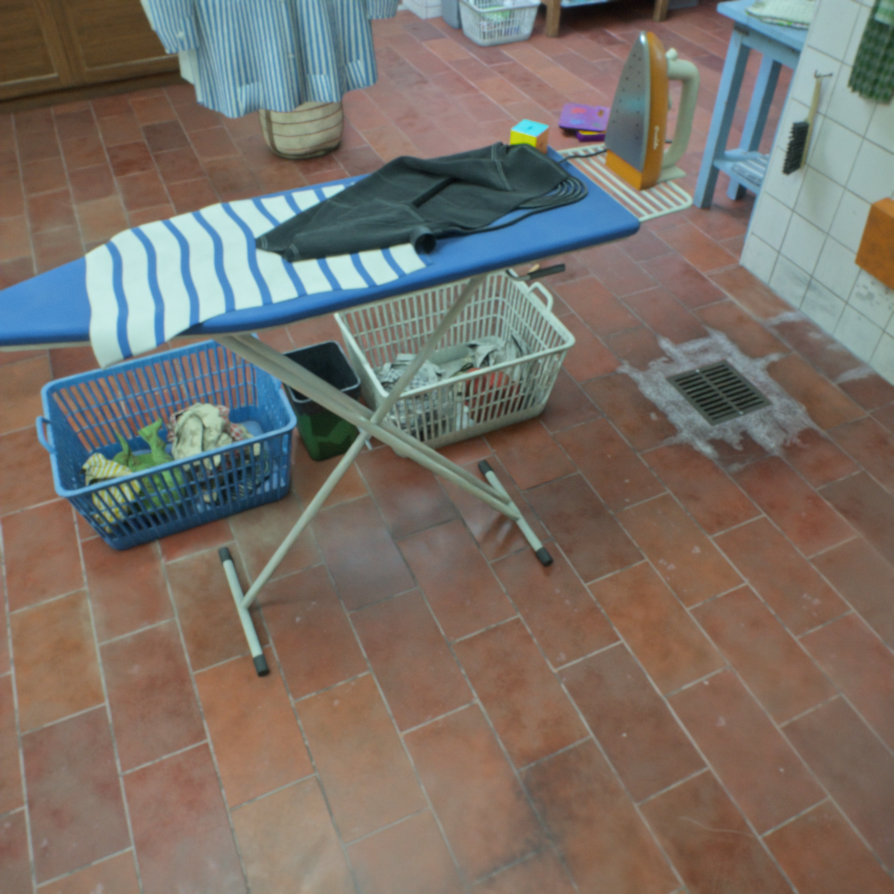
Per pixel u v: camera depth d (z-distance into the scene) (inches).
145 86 150.61
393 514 77.88
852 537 76.36
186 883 54.44
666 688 65.19
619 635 68.70
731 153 116.15
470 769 60.37
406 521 77.28
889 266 85.56
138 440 82.24
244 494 75.90
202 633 68.38
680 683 65.51
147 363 78.01
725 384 91.89
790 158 92.36
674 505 78.98
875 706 64.07
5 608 69.86
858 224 89.78
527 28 176.10
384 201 50.99
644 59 49.04
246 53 56.34
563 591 71.78
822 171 92.13
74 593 71.05
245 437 79.10
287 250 46.03
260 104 59.15
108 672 65.66
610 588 72.04
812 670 66.36
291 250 46.03
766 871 55.29
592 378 92.34
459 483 68.61
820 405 89.49
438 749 61.45
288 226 48.26
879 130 83.60
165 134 136.87
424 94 149.43
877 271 87.47
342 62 59.81
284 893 54.12
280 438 71.67
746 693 64.88
